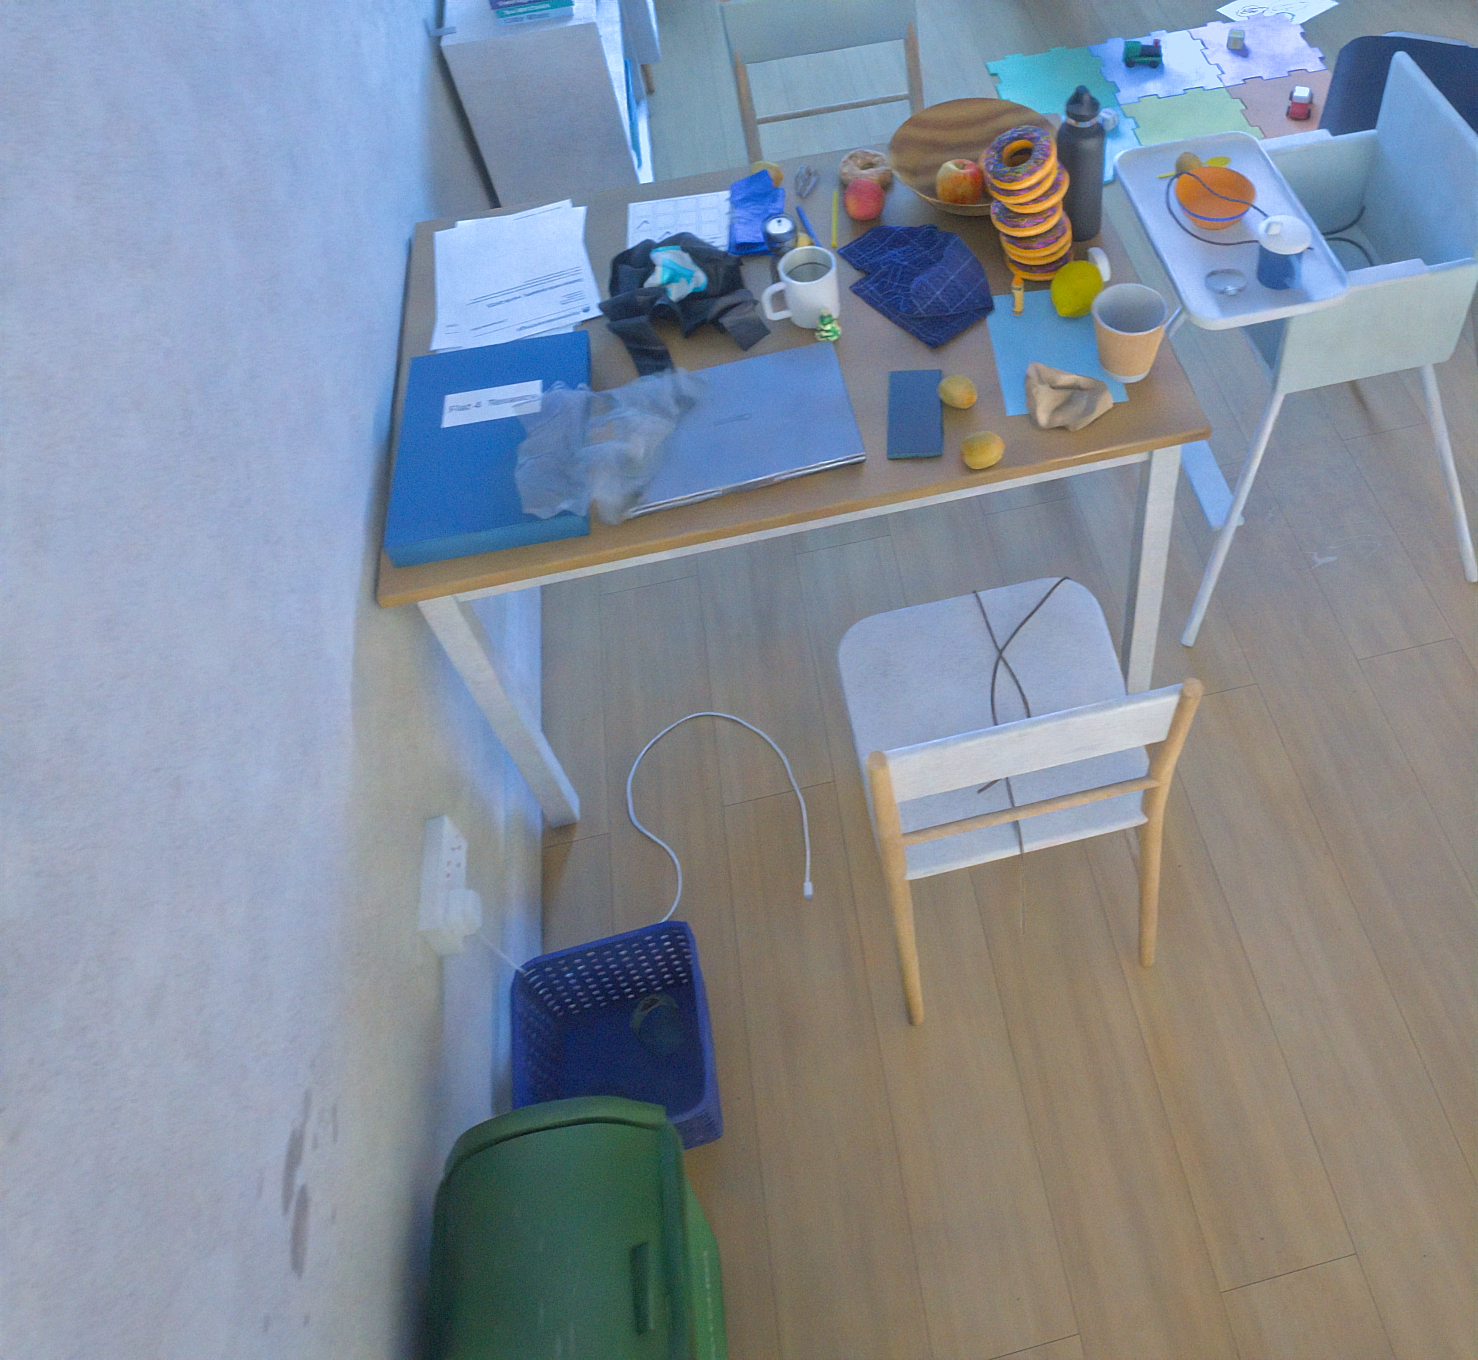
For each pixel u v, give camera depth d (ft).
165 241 4.112
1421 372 6.987
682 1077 6.190
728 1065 6.226
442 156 8.037
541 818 7.135
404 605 5.729
